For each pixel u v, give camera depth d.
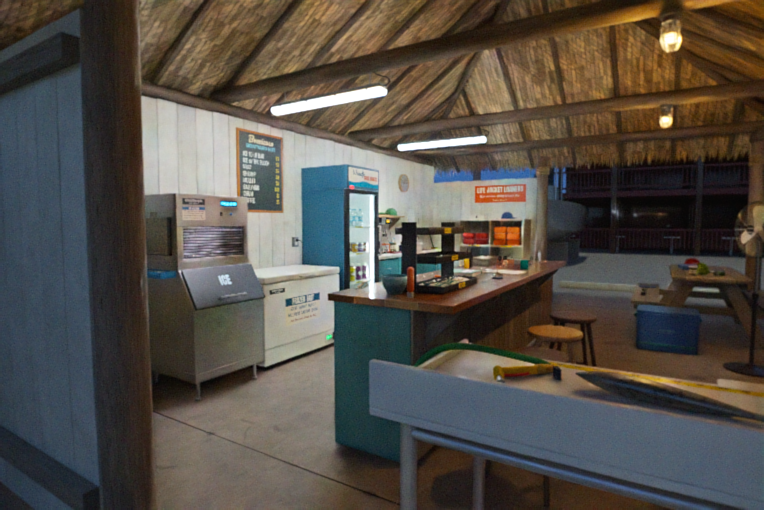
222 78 4.571
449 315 2.447
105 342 1.561
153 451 1.694
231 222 3.742
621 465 0.778
